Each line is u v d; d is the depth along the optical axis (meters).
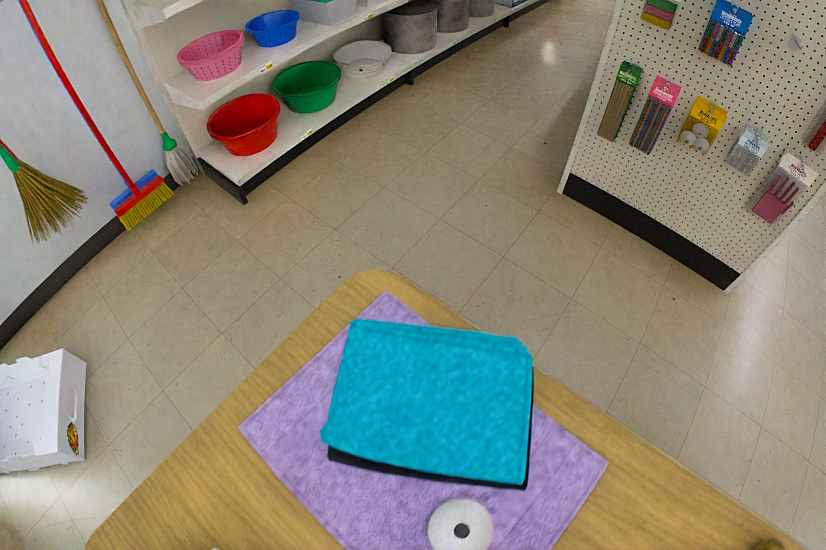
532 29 2.694
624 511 0.380
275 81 1.807
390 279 0.585
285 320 1.384
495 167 1.777
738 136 0.950
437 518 0.390
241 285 1.477
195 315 1.409
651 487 0.391
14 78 0.943
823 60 0.605
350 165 1.826
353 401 0.447
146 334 1.368
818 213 1.561
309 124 1.792
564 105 2.067
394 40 2.106
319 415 0.471
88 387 1.242
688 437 1.047
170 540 0.381
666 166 1.224
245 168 1.641
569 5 3.067
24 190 1.071
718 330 1.248
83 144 1.317
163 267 1.548
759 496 0.882
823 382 1.050
